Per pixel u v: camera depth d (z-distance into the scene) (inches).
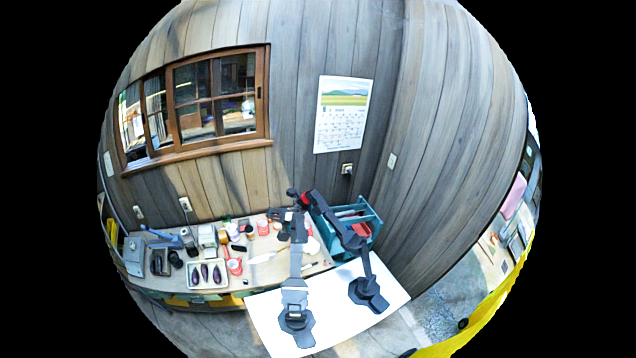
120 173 28.76
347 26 34.56
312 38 34.38
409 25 35.50
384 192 64.59
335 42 36.54
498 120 22.60
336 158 57.08
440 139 39.83
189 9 16.61
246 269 42.09
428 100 40.19
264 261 44.87
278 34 31.34
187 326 39.78
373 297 36.43
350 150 57.12
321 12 30.46
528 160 148.25
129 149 90.64
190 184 43.00
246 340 44.89
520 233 58.61
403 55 42.76
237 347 40.78
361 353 44.03
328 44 36.39
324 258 47.54
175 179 40.20
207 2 18.26
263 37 30.64
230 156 43.91
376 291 36.99
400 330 51.13
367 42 38.68
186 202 43.72
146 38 12.39
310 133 49.00
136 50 11.92
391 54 42.53
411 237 53.90
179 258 37.21
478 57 21.14
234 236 46.89
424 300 61.67
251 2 23.71
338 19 32.78
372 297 37.97
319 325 32.15
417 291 50.68
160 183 38.44
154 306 37.50
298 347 26.74
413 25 34.26
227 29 26.16
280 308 34.79
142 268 29.39
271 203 57.66
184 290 32.09
